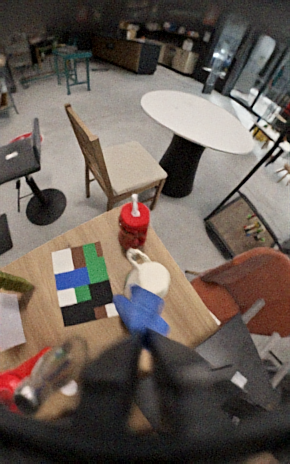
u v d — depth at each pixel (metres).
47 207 1.231
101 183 0.955
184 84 3.415
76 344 0.273
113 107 2.129
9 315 0.283
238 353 0.351
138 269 0.219
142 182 0.955
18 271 0.369
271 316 0.539
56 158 1.507
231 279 0.678
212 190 1.671
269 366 0.604
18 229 1.141
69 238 0.435
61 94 2.211
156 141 1.867
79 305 0.370
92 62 3.586
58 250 0.415
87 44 4.667
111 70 3.204
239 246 1.238
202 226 1.450
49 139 1.623
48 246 0.414
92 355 0.061
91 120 1.887
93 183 1.441
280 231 1.654
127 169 0.977
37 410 0.097
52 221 1.217
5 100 1.640
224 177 1.814
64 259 0.408
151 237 0.479
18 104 1.966
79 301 0.374
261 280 0.579
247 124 2.936
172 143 1.163
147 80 3.059
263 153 2.428
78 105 2.053
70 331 0.340
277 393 0.527
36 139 0.646
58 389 0.148
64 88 2.353
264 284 0.575
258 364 0.340
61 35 3.757
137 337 0.094
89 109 2.022
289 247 1.412
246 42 2.052
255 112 3.434
